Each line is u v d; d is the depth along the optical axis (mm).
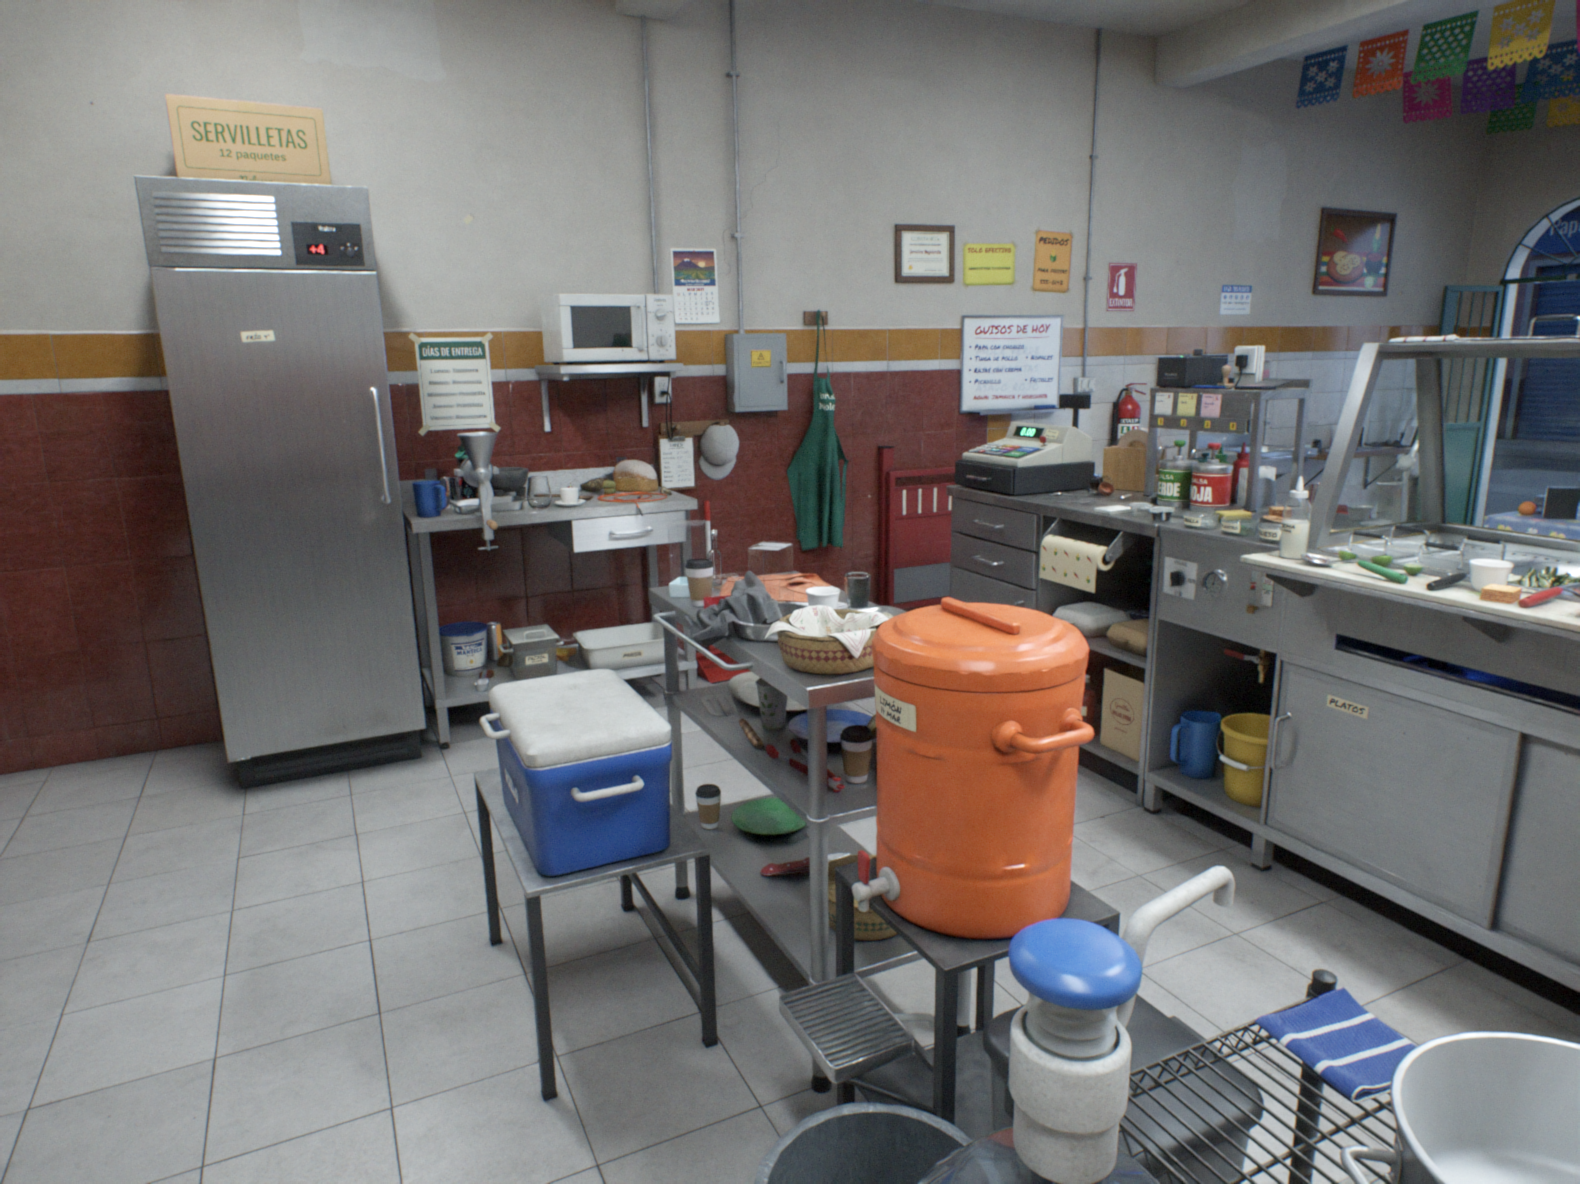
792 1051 2109
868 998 1671
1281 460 5665
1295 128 5721
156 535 3687
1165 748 3156
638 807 1958
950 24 4661
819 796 1842
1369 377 2531
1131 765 3231
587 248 4155
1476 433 6659
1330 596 2499
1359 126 5938
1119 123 5187
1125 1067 729
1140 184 5325
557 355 3846
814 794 1843
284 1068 2086
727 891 2745
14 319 3387
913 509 5021
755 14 4261
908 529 5033
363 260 3216
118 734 3764
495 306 4045
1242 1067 2038
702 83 4223
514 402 4145
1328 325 6157
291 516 3276
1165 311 5577
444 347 3984
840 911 1761
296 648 3364
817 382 4668
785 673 1842
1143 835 3018
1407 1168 806
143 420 3598
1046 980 708
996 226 4991
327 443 3279
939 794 1494
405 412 3971
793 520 4821
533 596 4347
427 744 3840
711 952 2079
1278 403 6103
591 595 4458
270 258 3107
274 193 3077
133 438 3596
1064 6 4676
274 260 3113
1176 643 3081
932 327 4943
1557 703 2100
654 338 3903
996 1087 1407
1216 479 3093
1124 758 3287
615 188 4155
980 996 1961
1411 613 2317
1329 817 2585
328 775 3569
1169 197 5427
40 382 3447
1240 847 2935
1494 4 4758
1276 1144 1840
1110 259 5339
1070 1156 736
